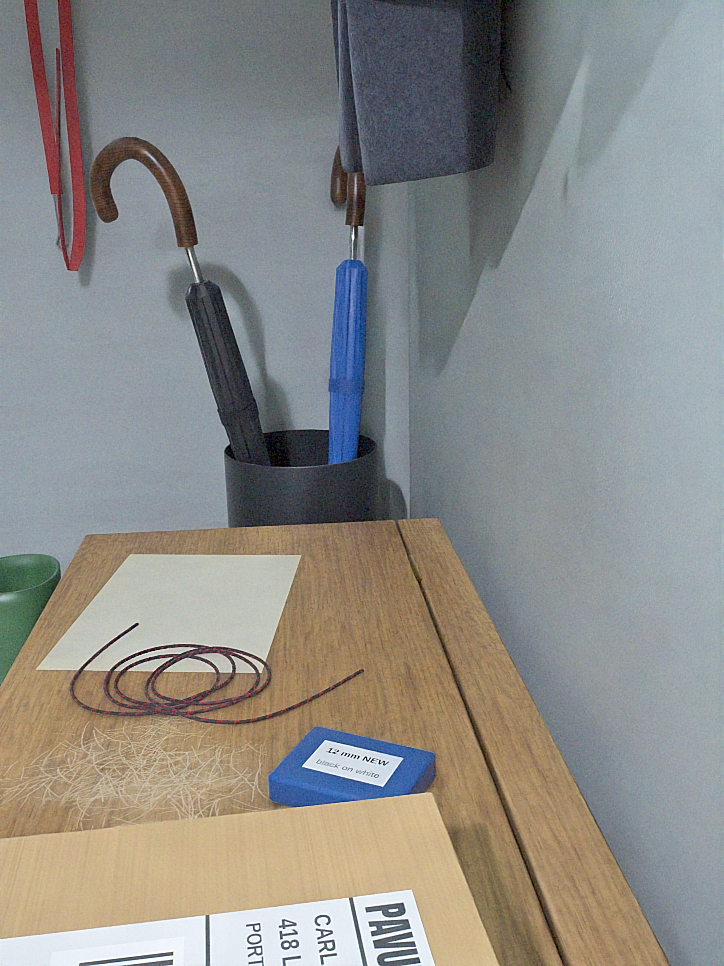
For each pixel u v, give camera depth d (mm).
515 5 717
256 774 557
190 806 528
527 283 722
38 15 1234
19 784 552
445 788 542
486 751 582
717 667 425
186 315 1365
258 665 691
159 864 319
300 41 1272
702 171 417
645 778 519
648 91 472
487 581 919
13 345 1355
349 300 1231
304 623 760
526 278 724
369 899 300
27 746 592
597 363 570
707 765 439
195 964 275
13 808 530
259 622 763
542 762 565
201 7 1249
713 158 406
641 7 475
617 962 414
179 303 1359
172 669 688
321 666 689
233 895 304
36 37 1208
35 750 587
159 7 1244
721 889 429
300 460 1337
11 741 598
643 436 502
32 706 640
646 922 437
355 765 533
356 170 811
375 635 736
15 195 1297
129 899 302
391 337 1400
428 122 715
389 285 1378
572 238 607
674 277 453
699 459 435
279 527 987
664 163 457
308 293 1371
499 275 812
